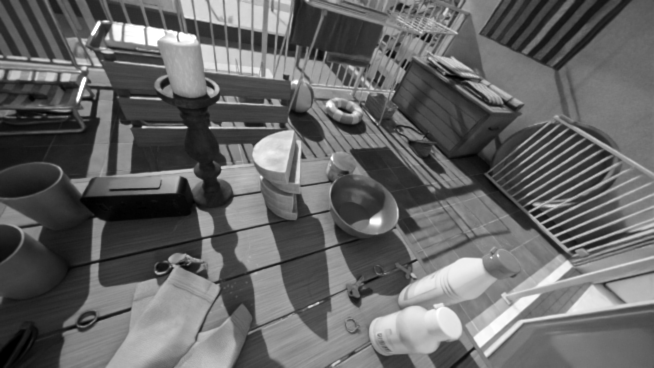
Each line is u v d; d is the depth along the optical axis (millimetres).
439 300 303
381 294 388
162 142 614
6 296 244
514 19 1838
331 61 1924
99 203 309
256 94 628
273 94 648
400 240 482
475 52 2434
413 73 2519
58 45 1267
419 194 1764
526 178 1883
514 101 2015
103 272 301
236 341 278
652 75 1489
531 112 2080
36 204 271
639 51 1520
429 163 2133
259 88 621
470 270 274
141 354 244
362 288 386
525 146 2101
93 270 300
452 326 225
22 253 229
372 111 2519
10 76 1206
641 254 1391
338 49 1658
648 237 1362
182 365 259
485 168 2388
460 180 2080
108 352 253
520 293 1245
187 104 248
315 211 471
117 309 280
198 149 315
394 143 2207
